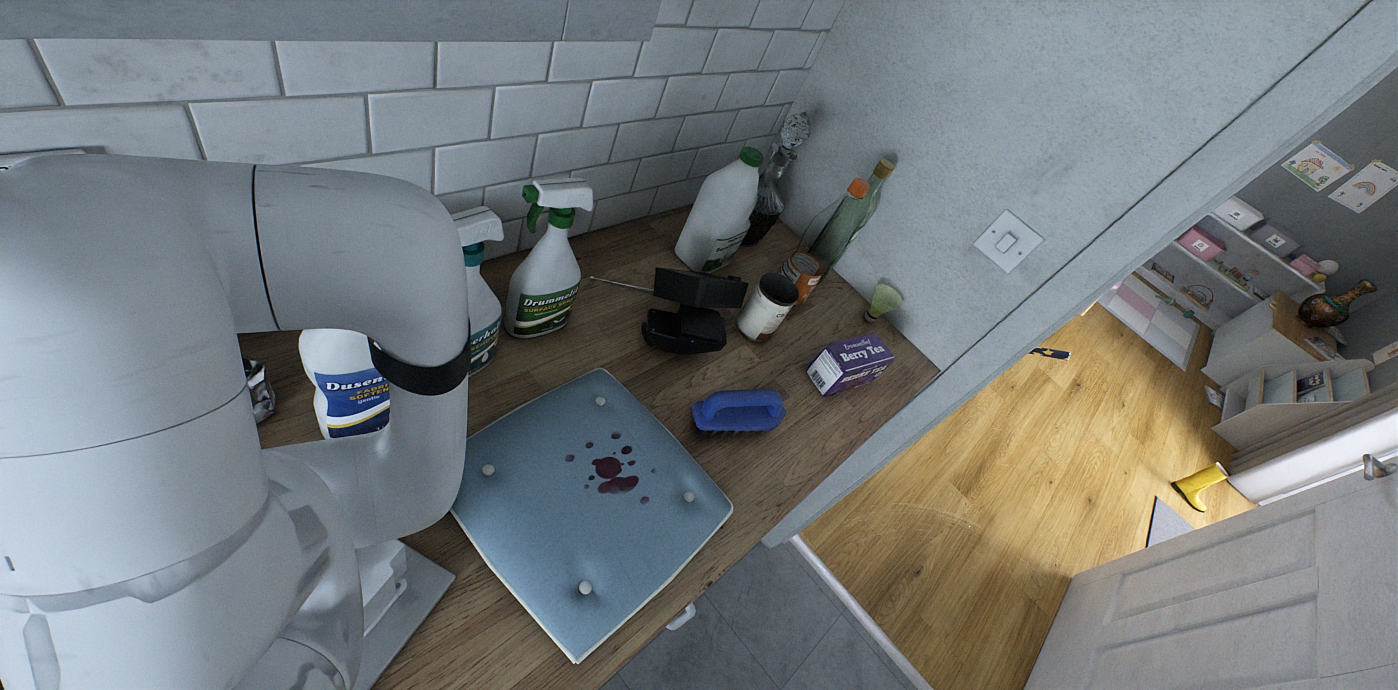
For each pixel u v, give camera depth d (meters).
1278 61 0.716
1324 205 3.985
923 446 2.380
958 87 0.973
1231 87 0.751
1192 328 4.262
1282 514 1.620
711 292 0.904
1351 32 0.657
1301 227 4.099
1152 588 1.775
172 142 0.515
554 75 0.737
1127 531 2.515
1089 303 0.991
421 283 0.279
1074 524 2.417
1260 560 1.532
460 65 0.641
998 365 1.091
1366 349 3.534
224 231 0.233
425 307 0.286
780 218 1.335
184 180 0.230
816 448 0.930
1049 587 2.144
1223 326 4.248
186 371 0.182
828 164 1.198
